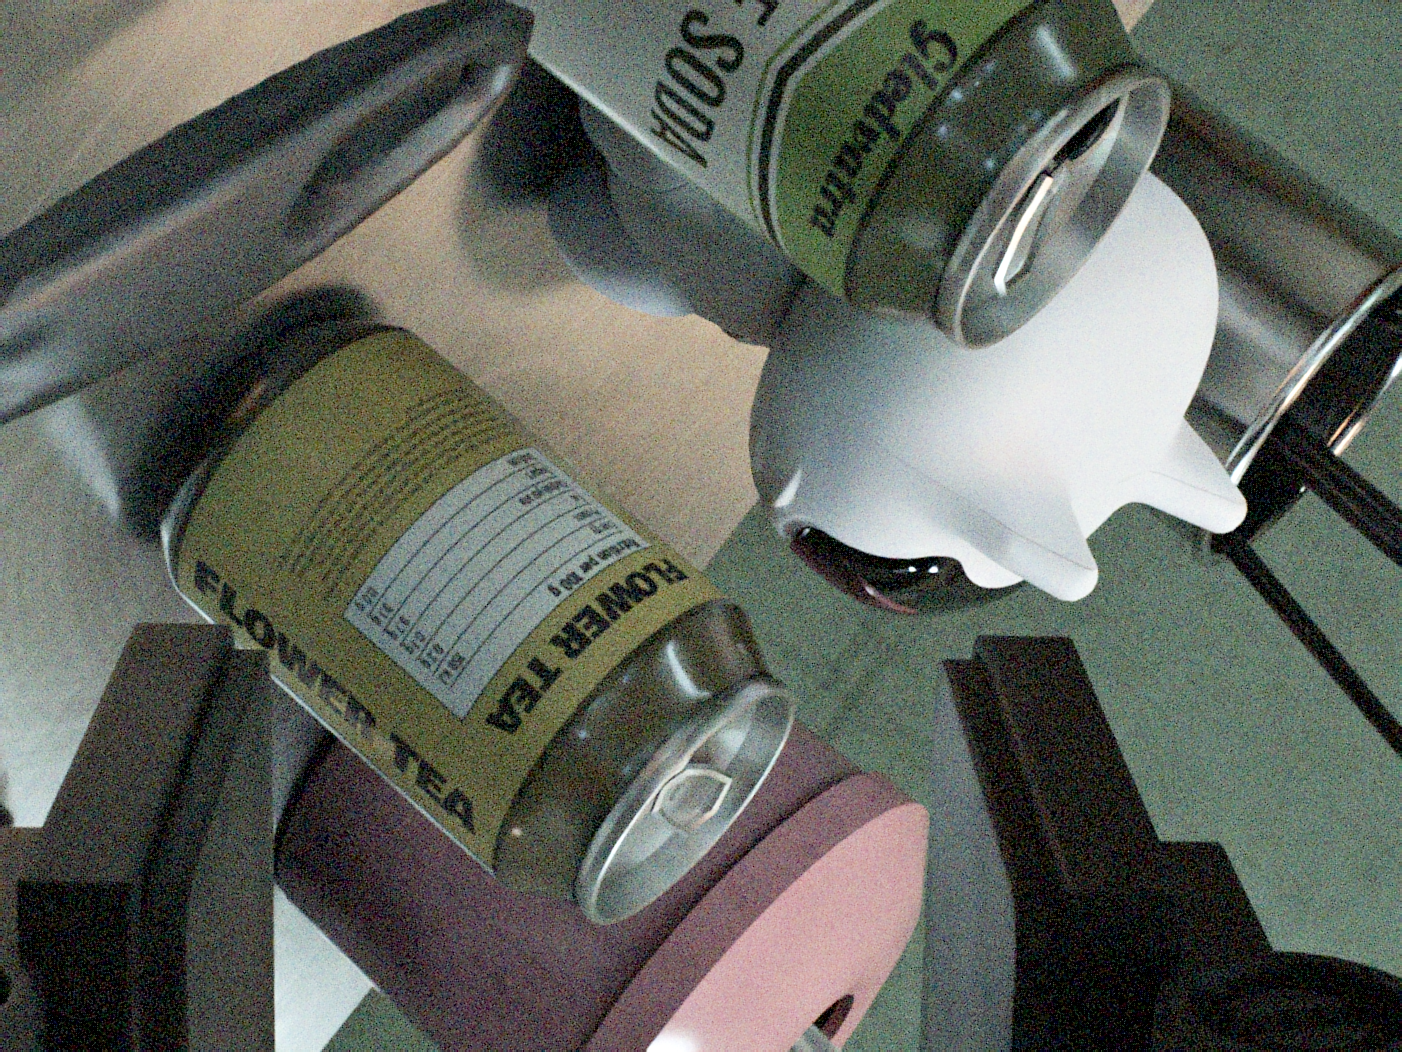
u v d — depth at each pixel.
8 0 0.482
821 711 1.462
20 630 0.610
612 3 0.541
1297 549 1.415
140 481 0.609
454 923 0.745
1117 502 0.647
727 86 0.532
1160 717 1.420
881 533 0.602
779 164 0.532
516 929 0.738
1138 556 1.433
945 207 0.521
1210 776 1.410
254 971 0.174
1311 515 1.416
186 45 0.527
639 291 0.644
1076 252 0.568
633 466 0.802
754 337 0.647
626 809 0.572
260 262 0.476
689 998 0.719
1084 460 0.609
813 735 0.779
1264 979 0.143
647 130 0.553
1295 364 0.718
